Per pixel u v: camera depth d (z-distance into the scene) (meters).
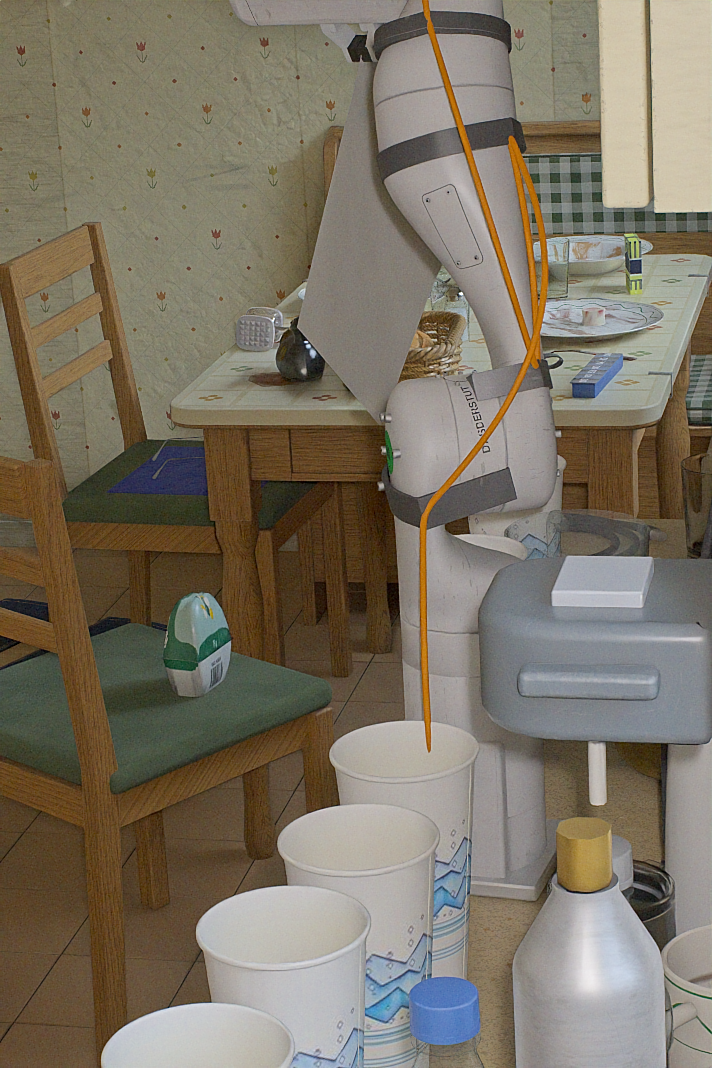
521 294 1.546
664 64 0.907
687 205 0.921
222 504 3.615
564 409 3.398
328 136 4.964
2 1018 3.350
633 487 3.473
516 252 1.548
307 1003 1.208
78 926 3.609
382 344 2.135
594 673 1.021
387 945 1.314
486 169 1.540
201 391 3.611
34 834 3.936
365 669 4.582
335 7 1.993
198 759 3.120
